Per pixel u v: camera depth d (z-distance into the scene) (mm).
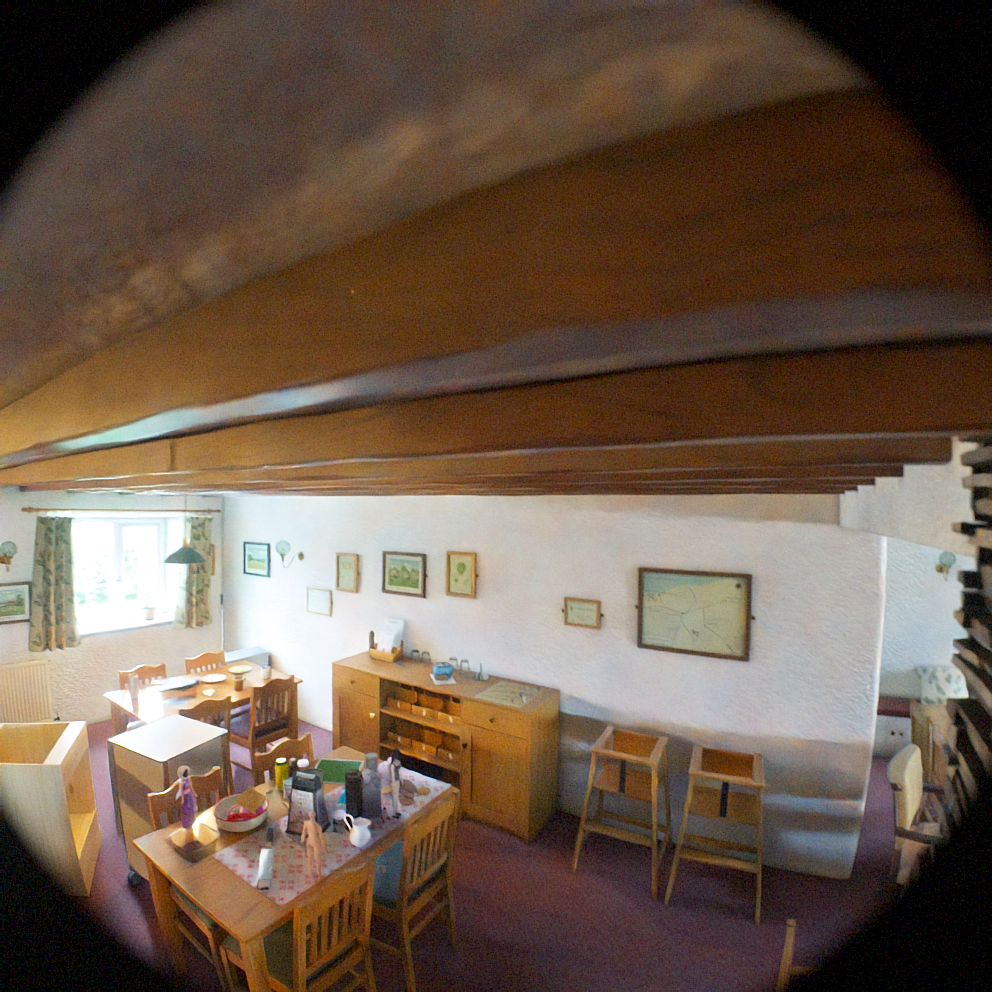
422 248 319
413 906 1964
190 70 194
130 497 4688
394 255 333
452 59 202
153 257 369
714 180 227
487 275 293
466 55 200
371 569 4329
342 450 995
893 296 198
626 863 2776
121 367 563
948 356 493
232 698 3398
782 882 2486
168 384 499
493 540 3692
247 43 185
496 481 1827
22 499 3860
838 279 199
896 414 525
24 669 3765
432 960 2070
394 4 171
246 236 349
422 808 2186
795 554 2669
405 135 252
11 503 3782
